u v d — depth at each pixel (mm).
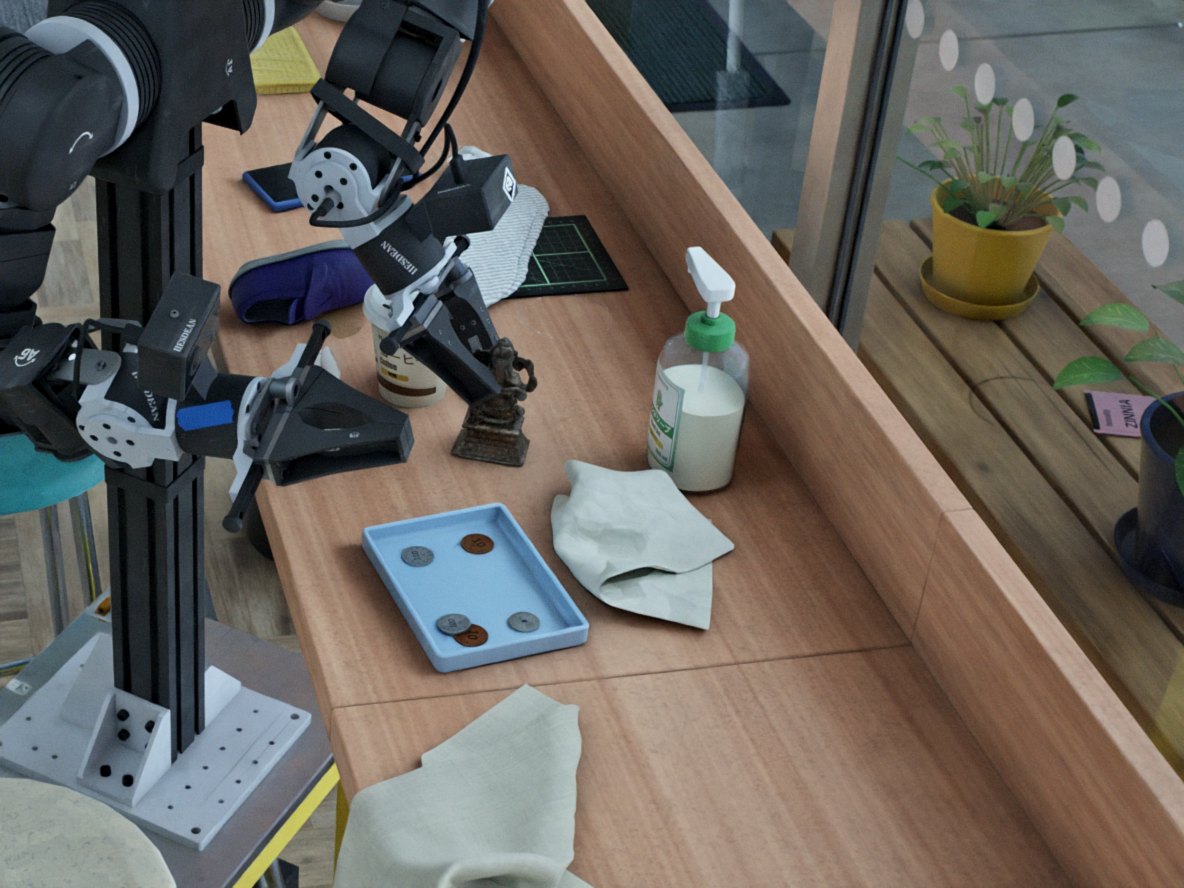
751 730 1363
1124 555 1966
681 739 1356
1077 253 2437
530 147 2039
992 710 1327
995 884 1252
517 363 1576
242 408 1368
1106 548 1992
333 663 1418
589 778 1327
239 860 1862
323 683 1404
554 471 1599
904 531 1425
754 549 1519
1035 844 1279
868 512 1478
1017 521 2016
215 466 3179
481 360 1582
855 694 1391
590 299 1806
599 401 1677
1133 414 2157
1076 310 2333
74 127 1439
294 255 1764
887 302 2348
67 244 3736
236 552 3006
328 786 1994
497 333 1600
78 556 2234
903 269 2408
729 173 3948
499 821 1285
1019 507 2035
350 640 1438
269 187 1953
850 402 1491
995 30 4475
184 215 1652
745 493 1575
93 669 1935
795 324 1572
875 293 2365
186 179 1638
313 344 1421
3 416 1518
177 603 1864
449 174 1522
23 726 1991
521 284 1821
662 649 1429
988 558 1329
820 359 1534
